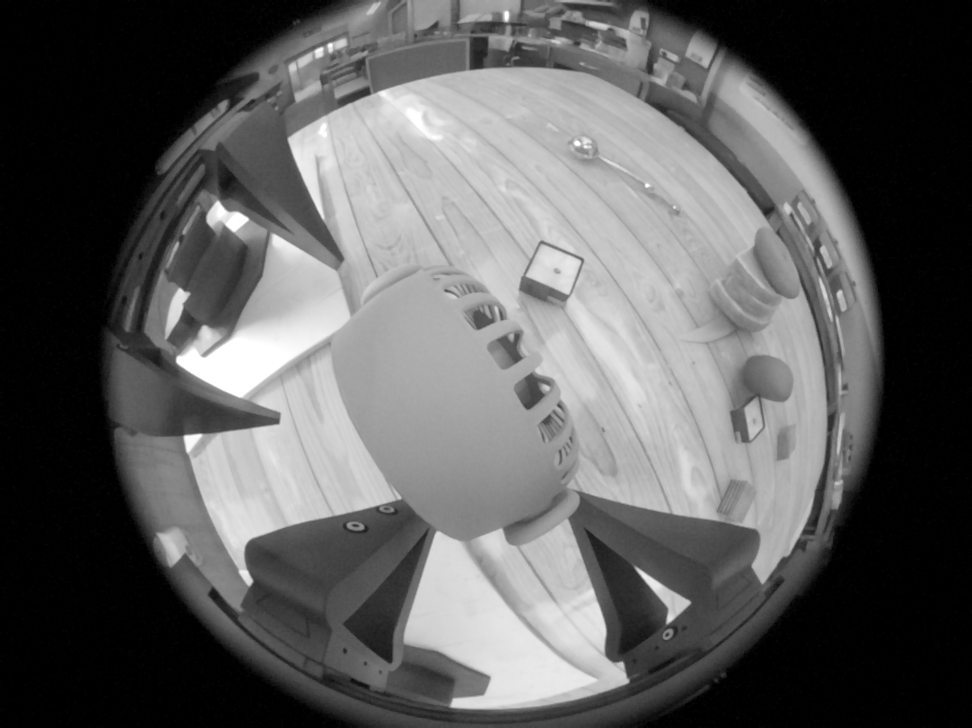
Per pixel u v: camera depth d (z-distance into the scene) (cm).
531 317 25.7
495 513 5.9
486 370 5.4
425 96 38.8
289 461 21.7
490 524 6.2
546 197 29.7
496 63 103.8
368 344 5.8
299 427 22.6
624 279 27.2
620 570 6.2
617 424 23.5
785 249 15.0
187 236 11.9
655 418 23.7
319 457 22.0
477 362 5.4
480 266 27.0
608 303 26.4
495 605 18.0
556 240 28.1
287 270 25.5
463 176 30.4
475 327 11.0
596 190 30.6
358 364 5.6
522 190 29.9
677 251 28.8
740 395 24.3
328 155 33.1
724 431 23.3
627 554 5.3
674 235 29.5
